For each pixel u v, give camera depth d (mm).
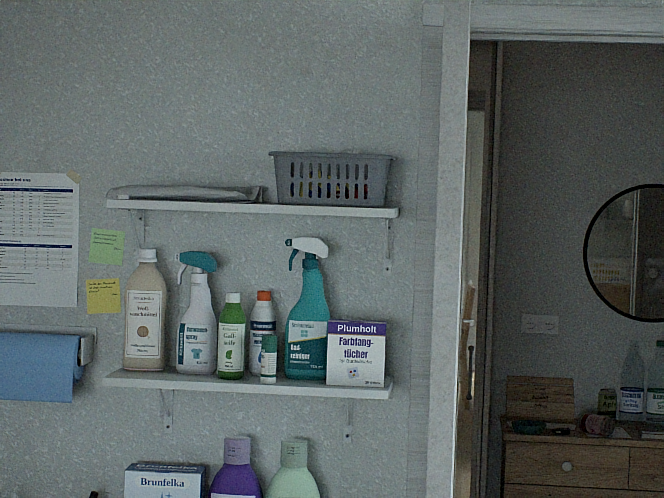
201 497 3060
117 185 3155
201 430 3161
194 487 3042
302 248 3017
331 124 3103
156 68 3134
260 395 3145
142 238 3150
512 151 5167
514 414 5084
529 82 5149
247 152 3123
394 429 3120
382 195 2938
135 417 3175
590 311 5165
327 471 3138
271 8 3104
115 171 3154
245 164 3125
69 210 3167
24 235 3179
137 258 3062
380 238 3103
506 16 3042
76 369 3081
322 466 3139
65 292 3173
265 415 3146
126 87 3143
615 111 5124
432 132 3069
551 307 5178
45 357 3061
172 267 3151
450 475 2210
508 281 5189
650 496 4772
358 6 3085
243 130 3122
